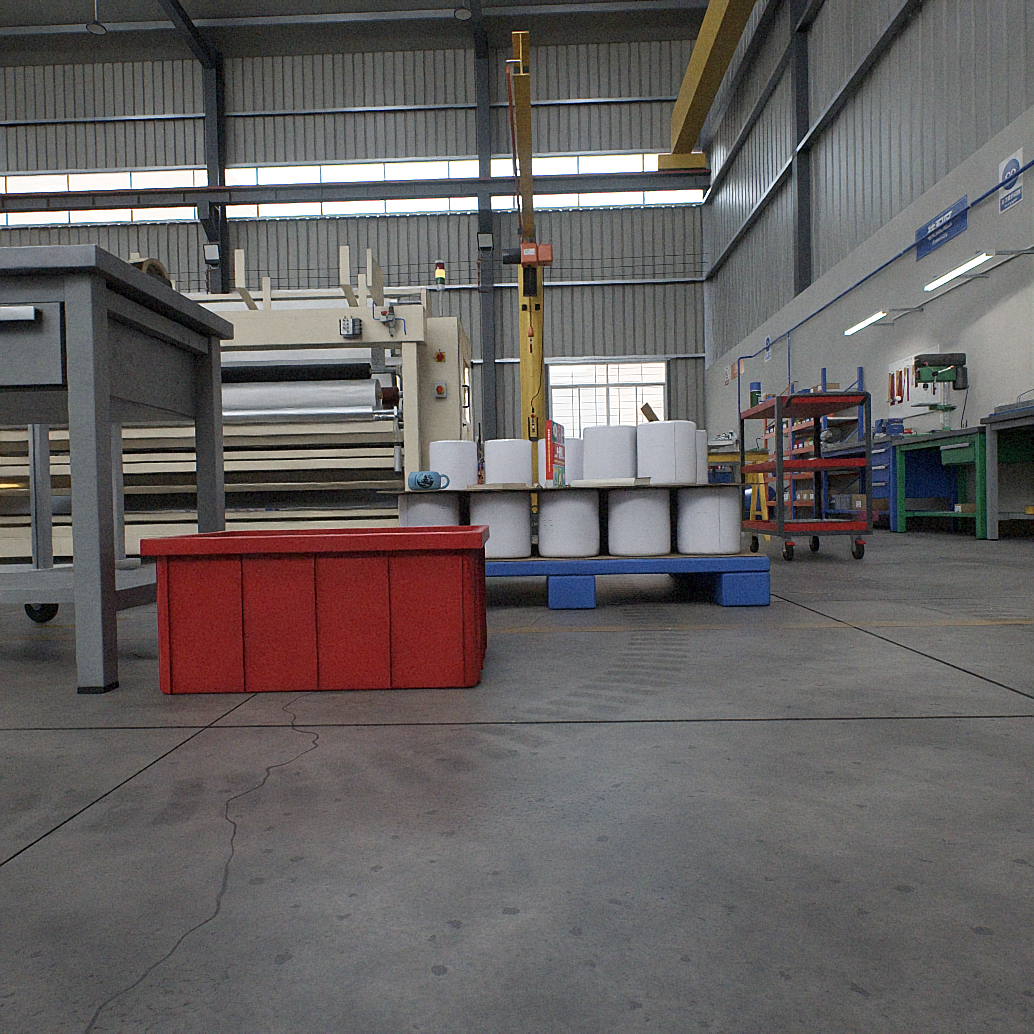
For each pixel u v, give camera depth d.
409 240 17.230
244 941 0.576
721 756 0.967
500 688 1.349
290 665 1.351
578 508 2.359
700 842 0.726
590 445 2.613
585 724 1.119
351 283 17.262
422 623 1.351
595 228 17.078
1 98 17.420
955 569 3.300
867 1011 0.483
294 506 5.141
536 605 2.431
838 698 1.233
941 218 6.924
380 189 16.330
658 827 0.761
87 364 1.362
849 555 4.207
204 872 0.687
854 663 1.489
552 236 17.109
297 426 4.777
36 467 2.323
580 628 1.968
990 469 5.226
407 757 0.990
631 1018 0.481
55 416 1.739
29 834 0.777
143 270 1.759
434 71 17.143
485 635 1.695
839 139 9.667
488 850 0.719
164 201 16.473
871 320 7.444
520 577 3.361
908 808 0.795
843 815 0.781
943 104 7.176
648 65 16.976
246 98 17.255
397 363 5.562
